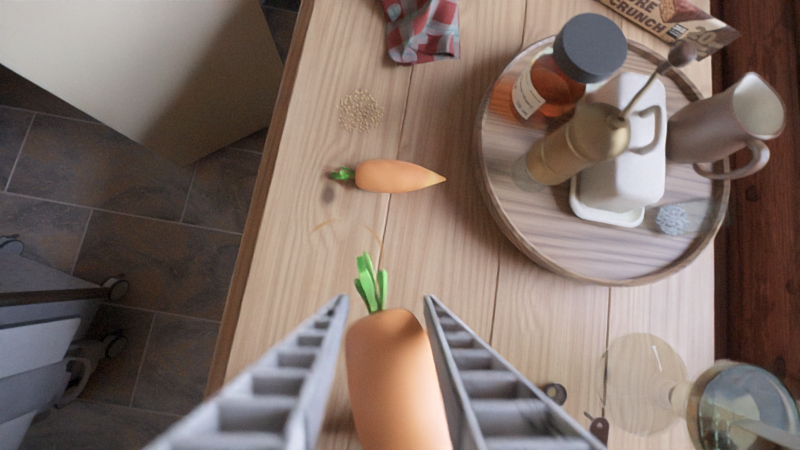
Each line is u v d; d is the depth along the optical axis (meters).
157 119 0.865
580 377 0.401
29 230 1.071
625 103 0.355
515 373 0.090
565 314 0.412
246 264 0.418
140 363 1.035
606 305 0.418
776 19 0.736
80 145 1.129
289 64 0.468
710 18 0.435
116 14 0.583
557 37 0.305
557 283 0.418
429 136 0.436
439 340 0.110
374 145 0.428
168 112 0.863
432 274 0.407
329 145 0.423
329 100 0.433
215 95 0.898
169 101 0.831
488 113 0.404
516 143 0.401
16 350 0.654
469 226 0.420
